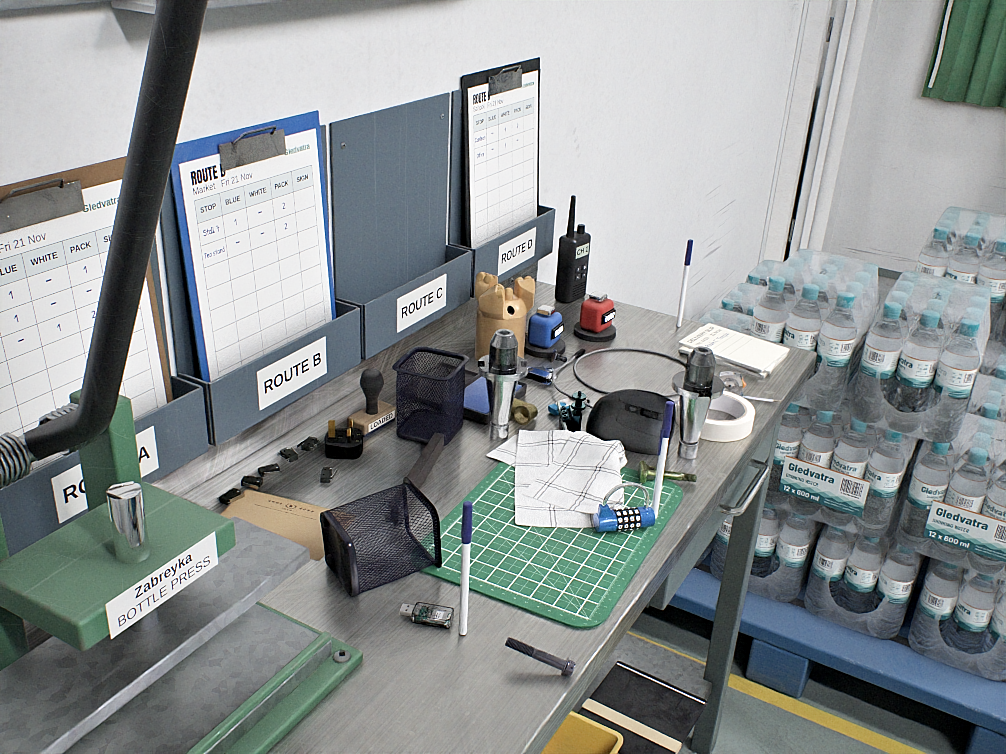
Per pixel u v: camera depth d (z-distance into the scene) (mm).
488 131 1497
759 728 2000
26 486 888
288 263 1169
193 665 848
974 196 3942
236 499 1118
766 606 2109
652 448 1254
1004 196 3888
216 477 1161
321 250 1216
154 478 1026
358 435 1226
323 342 1215
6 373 877
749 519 1677
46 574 691
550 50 1628
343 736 826
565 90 1713
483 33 1438
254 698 808
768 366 1485
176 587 721
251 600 784
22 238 863
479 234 1537
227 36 1018
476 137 1471
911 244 4130
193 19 497
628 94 1955
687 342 1539
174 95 521
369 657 910
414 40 1298
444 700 868
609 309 1560
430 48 1334
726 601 1764
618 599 1002
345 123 1213
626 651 1912
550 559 1051
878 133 4034
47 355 909
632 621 1015
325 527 991
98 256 935
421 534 1083
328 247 1228
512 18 1497
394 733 832
